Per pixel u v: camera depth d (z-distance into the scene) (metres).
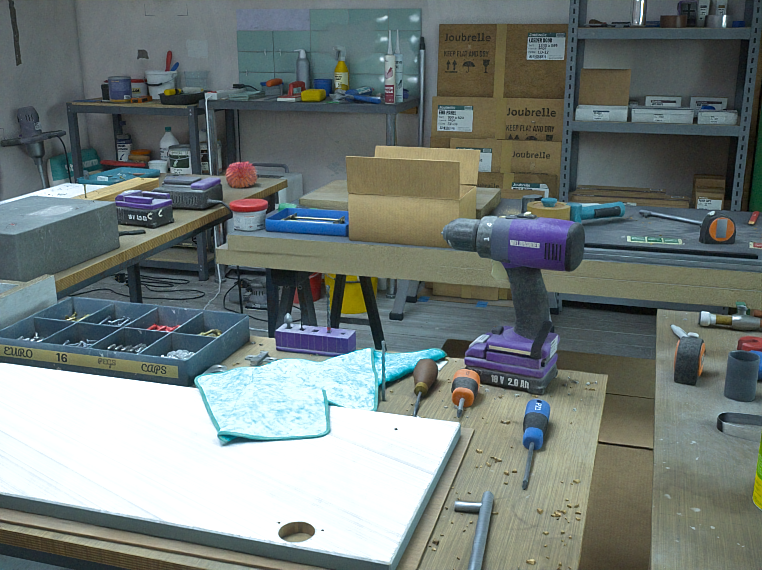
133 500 0.883
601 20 3.931
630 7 3.582
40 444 1.000
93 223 1.766
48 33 4.507
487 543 0.846
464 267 1.918
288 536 0.843
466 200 1.957
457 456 1.005
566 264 1.119
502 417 1.111
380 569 0.784
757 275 1.742
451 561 0.819
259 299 3.991
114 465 0.953
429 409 1.134
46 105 4.538
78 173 4.487
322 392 1.122
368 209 1.967
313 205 2.271
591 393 1.180
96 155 4.865
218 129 4.647
